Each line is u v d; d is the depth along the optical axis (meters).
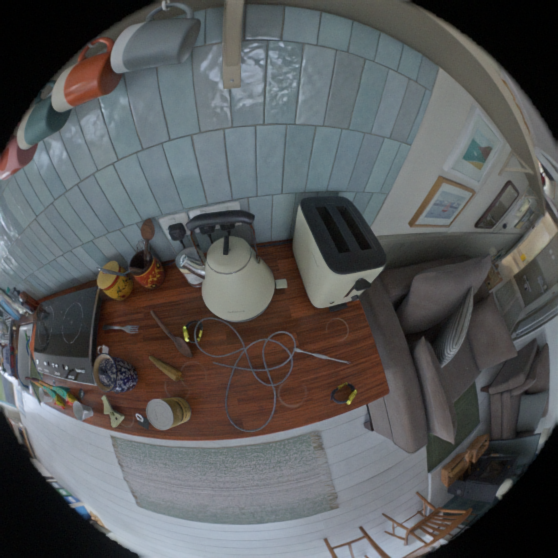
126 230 0.435
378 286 0.865
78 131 0.134
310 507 0.705
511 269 2.155
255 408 0.418
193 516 0.538
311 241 0.432
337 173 0.465
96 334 0.432
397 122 0.317
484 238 1.129
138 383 0.406
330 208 0.464
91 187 0.271
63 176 0.189
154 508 0.472
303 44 0.150
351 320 0.549
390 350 0.722
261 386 0.448
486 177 0.469
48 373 0.279
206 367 0.459
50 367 0.290
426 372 0.613
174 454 0.864
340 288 0.431
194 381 0.437
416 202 0.622
